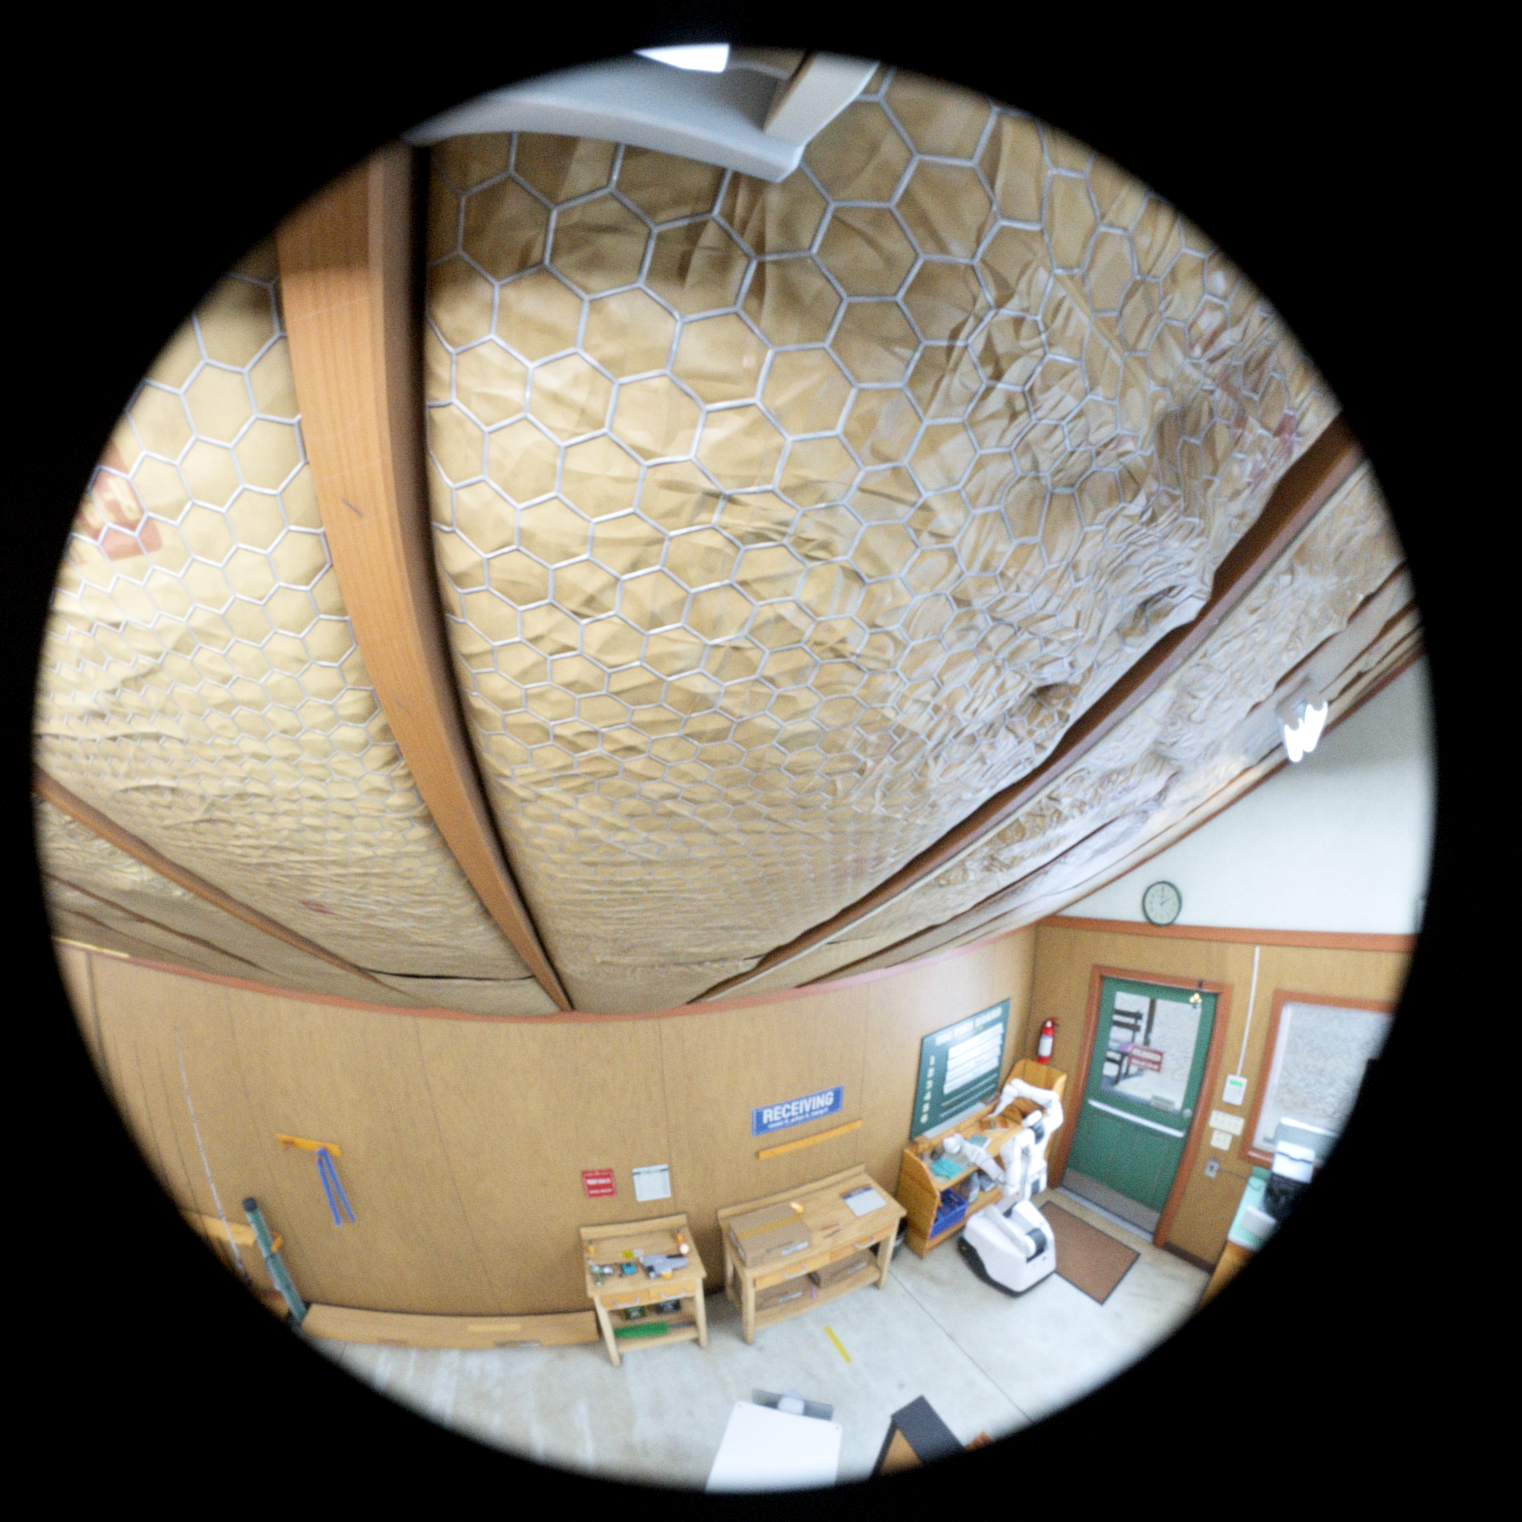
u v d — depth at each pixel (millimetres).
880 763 316
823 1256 1483
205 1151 774
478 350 86
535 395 103
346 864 328
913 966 2400
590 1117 1698
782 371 104
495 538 142
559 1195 1540
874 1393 848
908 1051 2358
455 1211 1311
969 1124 2478
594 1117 1704
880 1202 1792
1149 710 355
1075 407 102
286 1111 1085
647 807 327
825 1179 2025
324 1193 1039
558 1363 994
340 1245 969
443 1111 1442
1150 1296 793
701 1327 1261
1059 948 2677
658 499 139
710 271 76
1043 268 61
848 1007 2250
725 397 110
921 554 170
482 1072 1563
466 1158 1421
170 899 310
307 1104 1150
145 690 114
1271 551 161
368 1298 910
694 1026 1955
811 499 143
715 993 1587
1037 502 153
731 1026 2016
